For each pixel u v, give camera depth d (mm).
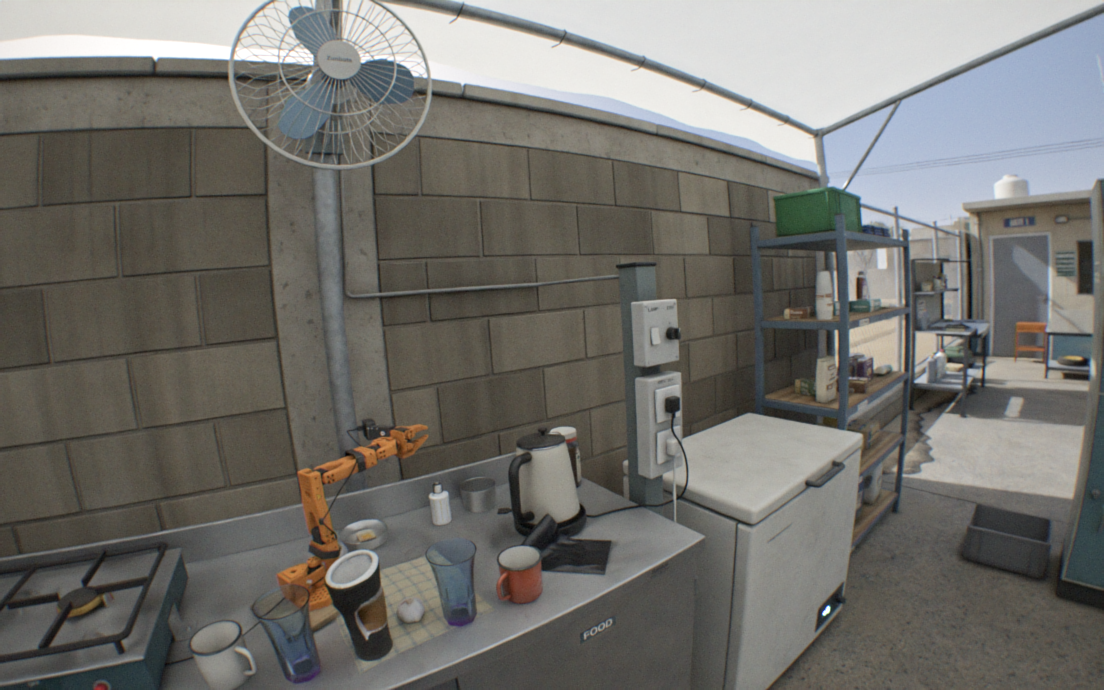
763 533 1136
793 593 1290
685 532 962
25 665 387
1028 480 2272
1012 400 3846
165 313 971
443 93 1343
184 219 985
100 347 882
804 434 1597
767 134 2311
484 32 1362
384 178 1276
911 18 1416
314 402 1193
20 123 729
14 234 749
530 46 1461
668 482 1358
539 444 1003
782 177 2494
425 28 1252
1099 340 1195
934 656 1252
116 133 869
